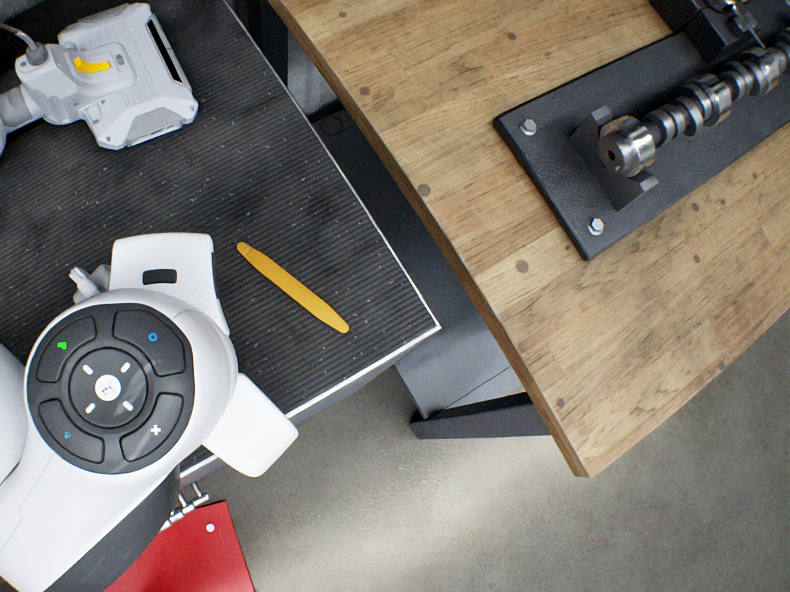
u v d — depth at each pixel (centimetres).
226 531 139.1
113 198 60.5
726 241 62.2
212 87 63.2
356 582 139.0
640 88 63.7
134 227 60.0
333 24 65.2
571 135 61.0
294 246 60.2
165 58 60.8
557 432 59.4
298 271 59.7
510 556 141.0
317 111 140.9
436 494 143.5
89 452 24.1
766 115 64.3
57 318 25.3
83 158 61.3
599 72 63.8
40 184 60.6
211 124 62.4
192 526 139.1
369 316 59.1
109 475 24.4
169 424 24.9
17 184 60.5
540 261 60.8
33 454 25.0
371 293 59.6
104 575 28.6
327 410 146.5
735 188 63.6
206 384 26.5
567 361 58.9
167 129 60.8
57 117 58.2
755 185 63.9
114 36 60.2
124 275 39.3
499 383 128.9
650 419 58.1
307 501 142.3
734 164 64.3
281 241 60.2
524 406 71.9
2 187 60.4
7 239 59.4
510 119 62.0
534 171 61.1
